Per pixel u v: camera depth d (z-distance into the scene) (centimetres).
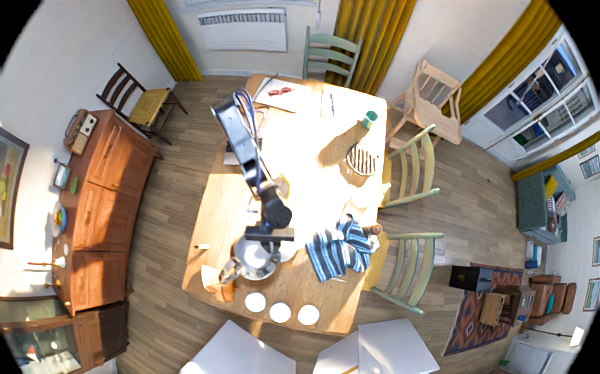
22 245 36.9
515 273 146.8
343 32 105.7
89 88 84.3
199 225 89.6
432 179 81.5
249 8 105.4
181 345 140.5
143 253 158.2
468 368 124.1
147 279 153.1
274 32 125.6
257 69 184.6
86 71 72.5
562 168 89.4
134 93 141.0
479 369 120.2
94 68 79.4
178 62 156.7
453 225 163.1
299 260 86.7
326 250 85.9
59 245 72.2
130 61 116.0
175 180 172.5
